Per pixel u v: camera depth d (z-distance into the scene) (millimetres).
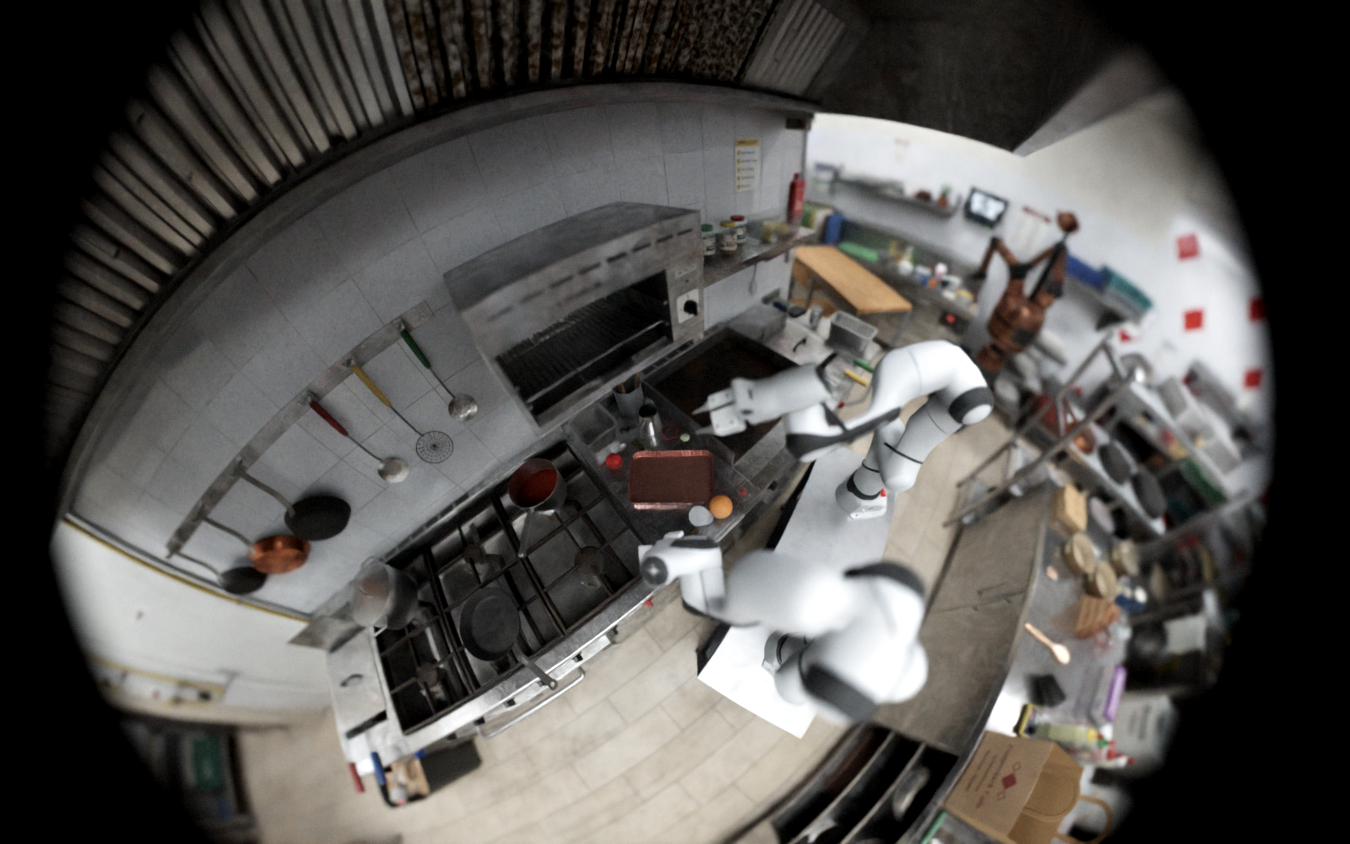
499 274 493
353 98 205
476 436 970
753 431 1146
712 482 1031
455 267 622
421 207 492
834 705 198
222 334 267
